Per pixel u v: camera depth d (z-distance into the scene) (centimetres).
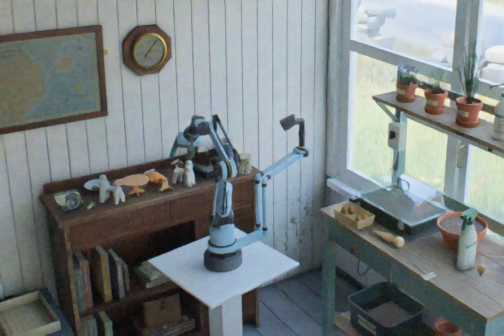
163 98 328.6
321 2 372.5
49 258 310.7
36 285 309.5
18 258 301.7
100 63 303.5
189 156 301.2
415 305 323.8
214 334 290.9
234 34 344.5
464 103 276.2
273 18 356.3
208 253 282.3
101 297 306.9
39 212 303.3
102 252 300.1
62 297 305.9
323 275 323.5
